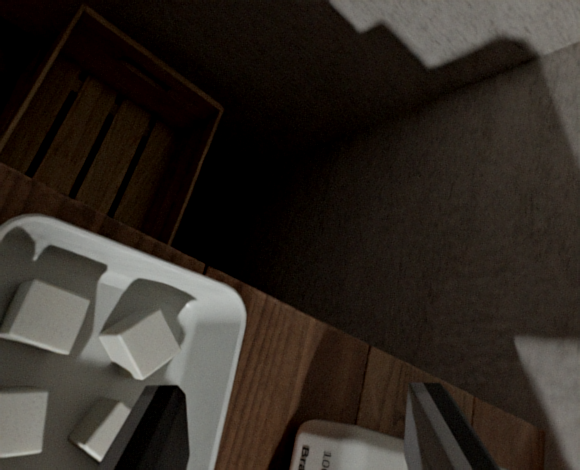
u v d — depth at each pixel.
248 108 1.083
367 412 0.366
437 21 0.773
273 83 0.991
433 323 0.712
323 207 1.024
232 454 0.287
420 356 0.704
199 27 0.902
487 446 0.464
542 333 0.597
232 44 0.921
